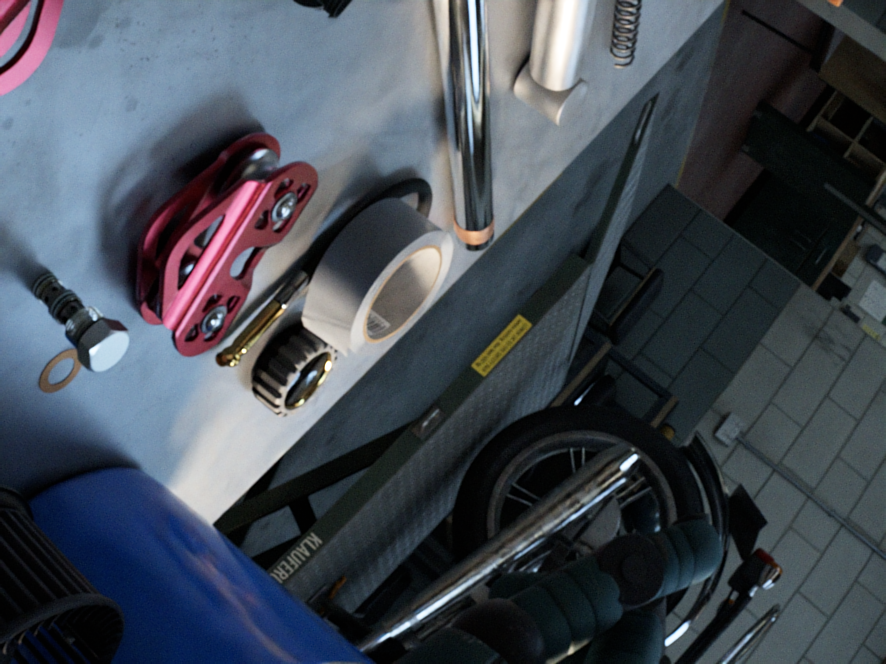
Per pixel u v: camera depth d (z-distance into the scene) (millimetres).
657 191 5454
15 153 485
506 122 915
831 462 4700
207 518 943
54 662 596
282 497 2468
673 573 229
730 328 5100
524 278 4483
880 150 8506
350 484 4376
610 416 2664
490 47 802
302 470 3818
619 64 997
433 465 2525
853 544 4482
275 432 940
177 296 603
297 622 664
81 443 693
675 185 5715
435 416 2370
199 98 570
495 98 866
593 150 4169
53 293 548
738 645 2494
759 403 4890
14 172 492
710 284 5228
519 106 916
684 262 5302
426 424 2363
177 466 828
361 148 744
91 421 686
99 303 613
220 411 828
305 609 698
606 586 222
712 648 4340
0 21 375
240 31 561
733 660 2242
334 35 631
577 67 825
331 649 655
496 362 2424
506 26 801
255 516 2450
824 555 4479
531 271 4501
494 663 204
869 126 8356
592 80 1018
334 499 4337
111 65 500
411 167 824
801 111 7914
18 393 603
